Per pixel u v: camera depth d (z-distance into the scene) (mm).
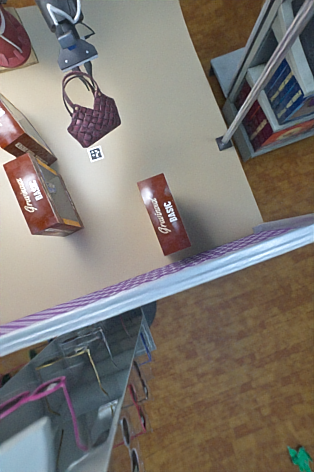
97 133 807
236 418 1826
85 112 763
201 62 2013
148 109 1120
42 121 1116
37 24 1146
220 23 2035
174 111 1119
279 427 1824
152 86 1127
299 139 1839
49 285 1067
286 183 1945
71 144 1109
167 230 804
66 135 1112
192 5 2044
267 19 1201
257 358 1855
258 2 2042
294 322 1873
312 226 518
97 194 1094
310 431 1825
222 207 1089
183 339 1865
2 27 1033
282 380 1844
